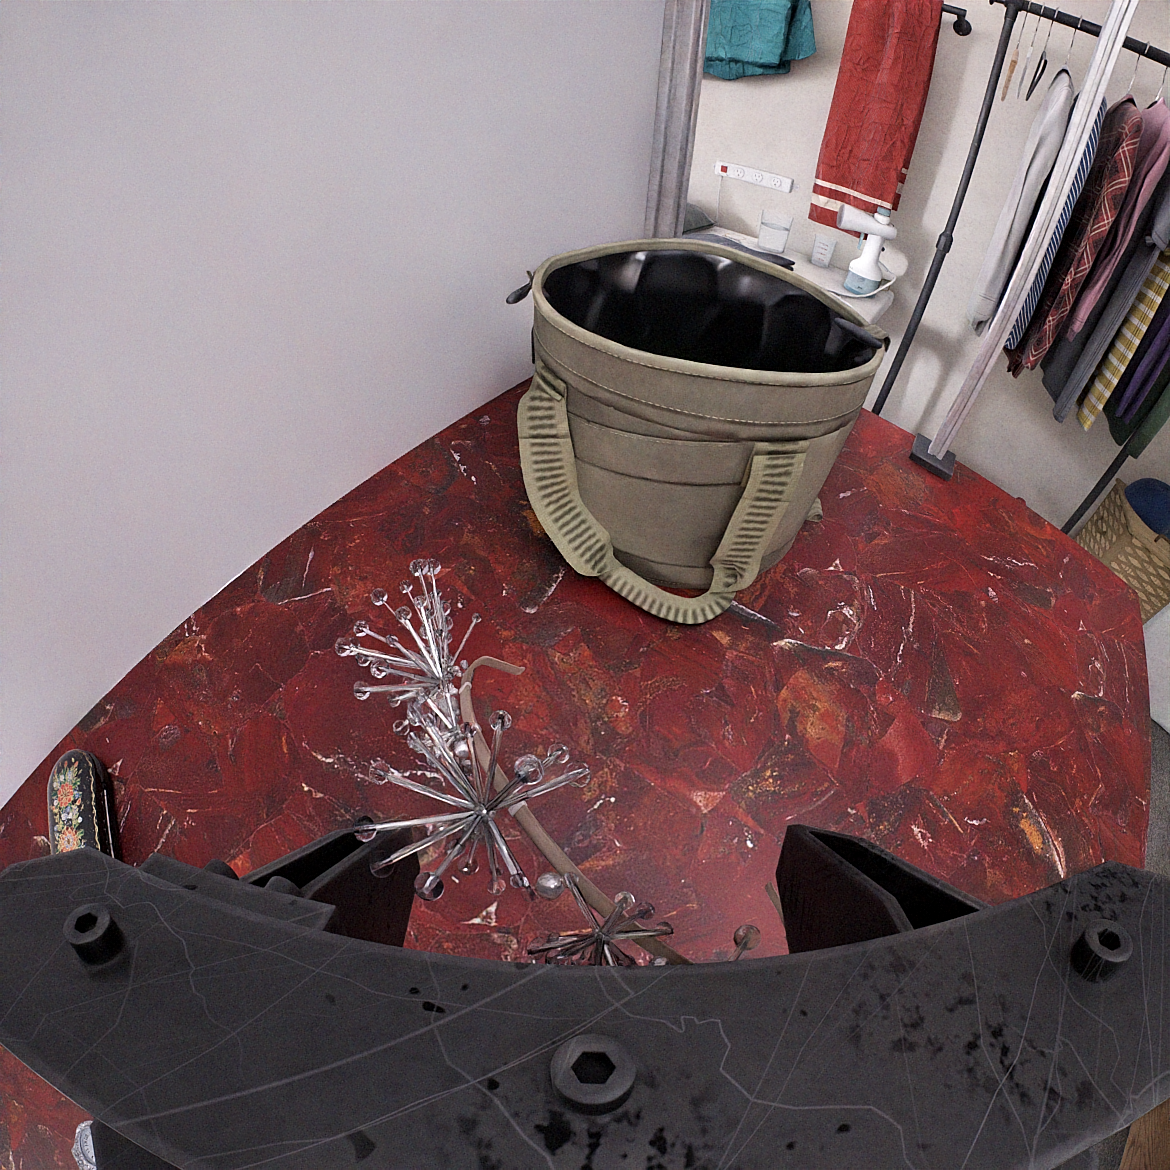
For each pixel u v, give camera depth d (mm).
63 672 271
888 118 794
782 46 789
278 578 397
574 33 306
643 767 317
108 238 171
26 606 226
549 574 409
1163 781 981
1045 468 1218
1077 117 185
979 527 476
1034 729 327
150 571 316
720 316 438
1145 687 346
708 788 309
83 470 234
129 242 184
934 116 794
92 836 222
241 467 349
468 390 521
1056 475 1199
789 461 290
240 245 248
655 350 483
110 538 274
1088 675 358
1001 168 773
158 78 129
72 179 130
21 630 227
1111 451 1005
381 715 330
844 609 399
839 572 423
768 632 383
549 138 384
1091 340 653
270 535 407
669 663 364
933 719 337
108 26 87
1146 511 843
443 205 356
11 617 217
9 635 218
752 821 295
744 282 411
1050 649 377
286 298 302
